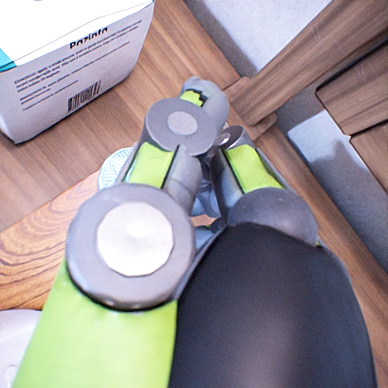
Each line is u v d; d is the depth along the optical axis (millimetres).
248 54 279
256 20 253
